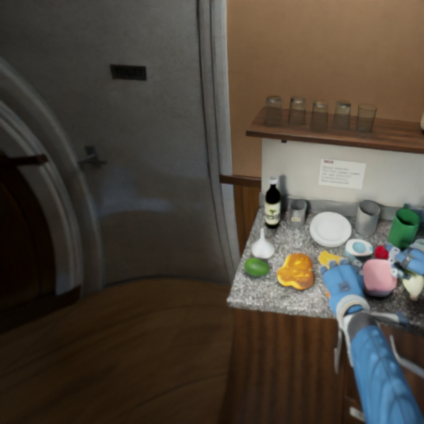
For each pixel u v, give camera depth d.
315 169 1.172
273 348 0.905
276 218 1.112
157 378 1.346
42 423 1.376
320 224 1.163
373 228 1.134
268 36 0.995
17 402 1.436
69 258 1.497
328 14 0.955
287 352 0.909
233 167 1.229
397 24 0.956
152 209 1.402
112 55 1.059
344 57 1.010
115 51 1.052
